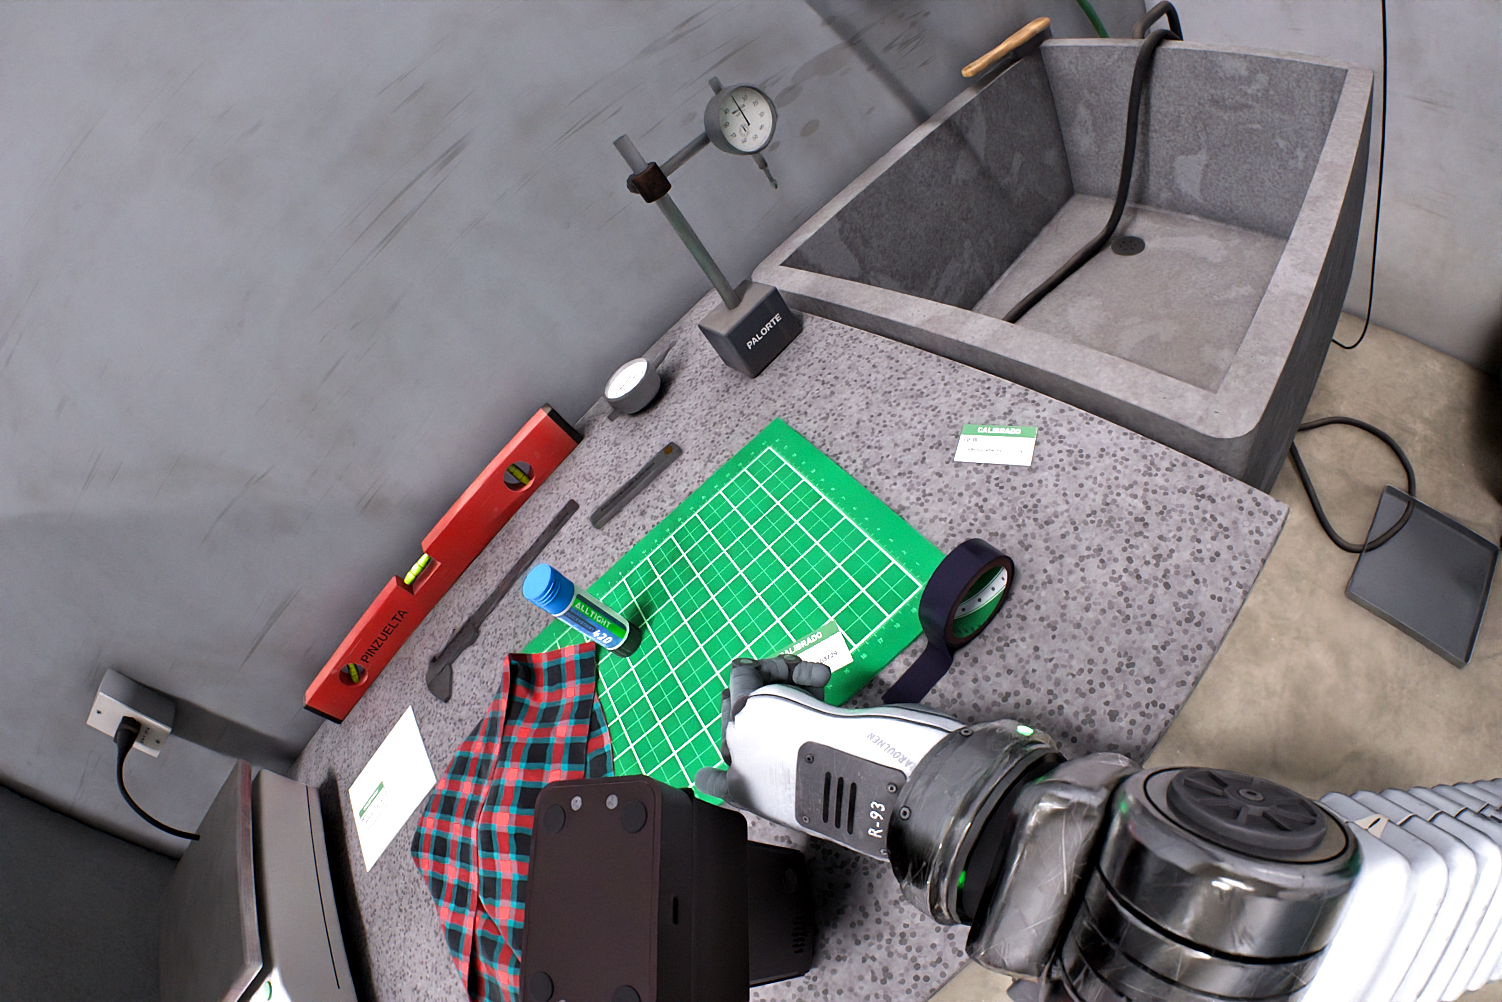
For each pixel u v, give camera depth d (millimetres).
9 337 256
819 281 599
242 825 376
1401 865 69
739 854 199
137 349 348
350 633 560
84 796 414
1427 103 502
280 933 322
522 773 372
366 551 565
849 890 256
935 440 385
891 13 610
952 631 277
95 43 206
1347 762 645
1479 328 675
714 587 407
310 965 320
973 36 691
